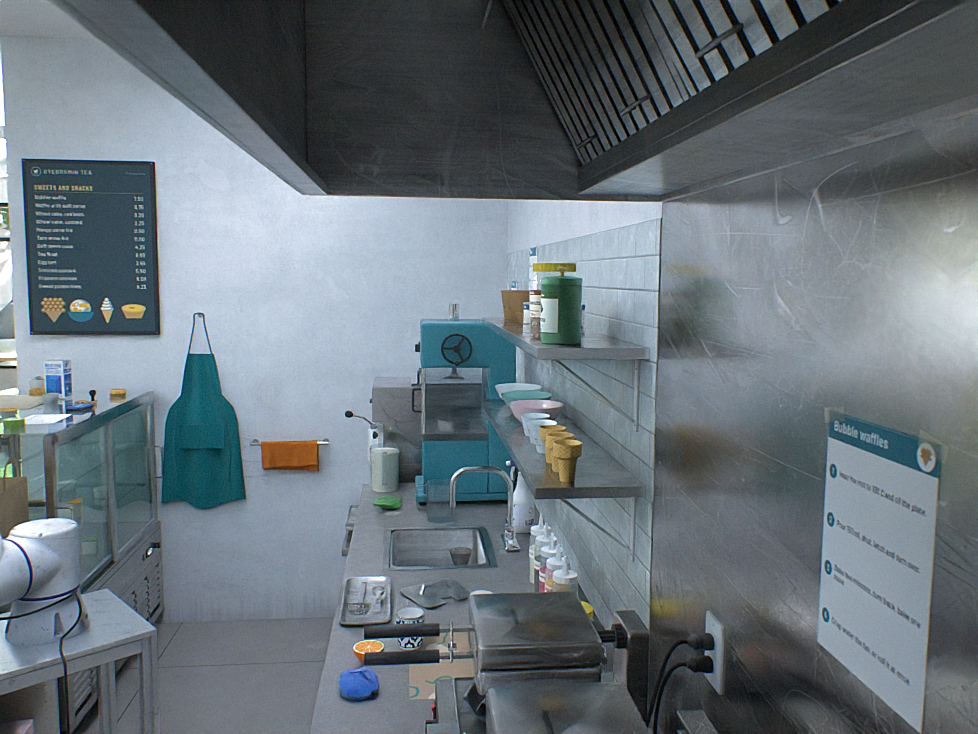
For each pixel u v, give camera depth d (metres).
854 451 0.938
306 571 4.314
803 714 1.061
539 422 2.231
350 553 2.700
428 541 2.952
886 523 0.876
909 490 0.835
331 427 4.250
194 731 3.250
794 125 0.872
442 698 1.584
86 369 4.090
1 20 3.659
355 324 4.209
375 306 4.211
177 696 3.518
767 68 0.758
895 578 0.860
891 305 0.867
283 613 4.324
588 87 1.320
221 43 0.844
